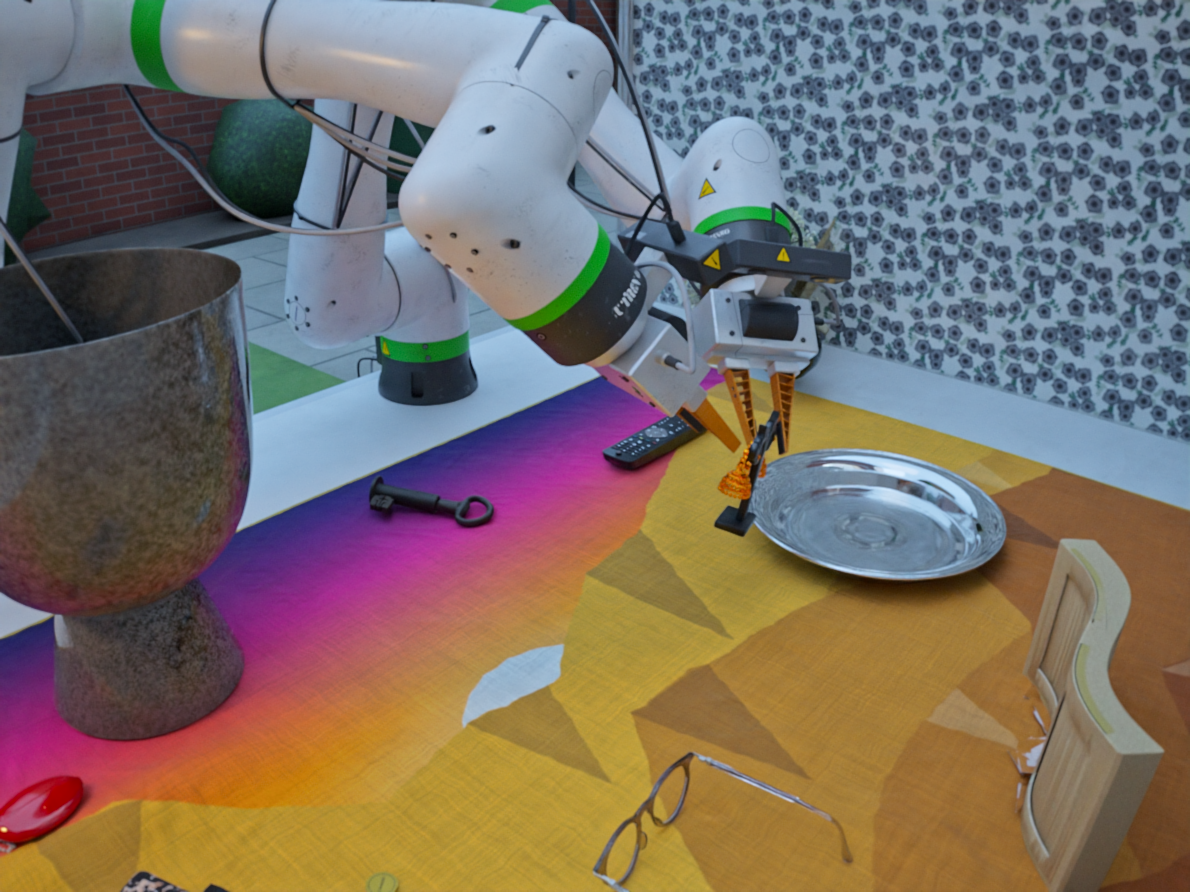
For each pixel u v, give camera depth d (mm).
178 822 656
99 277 796
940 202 1427
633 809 692
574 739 763
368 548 1030
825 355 1601
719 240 716
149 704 741
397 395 1396
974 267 1426
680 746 755
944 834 655
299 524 1076
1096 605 678
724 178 949
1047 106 1266
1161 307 1250
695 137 1684
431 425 1331
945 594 947
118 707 734
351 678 829
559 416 1357
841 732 765
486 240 641
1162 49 1129
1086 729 568
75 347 557
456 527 1073
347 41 717
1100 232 1276
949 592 950
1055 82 1246
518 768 732
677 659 858
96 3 707
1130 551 1014
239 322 687
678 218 1040
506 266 657
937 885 614
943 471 1128
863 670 839
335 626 900
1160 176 1192
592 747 754
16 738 733
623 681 830
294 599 939
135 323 818
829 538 1050
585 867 642
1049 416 1372
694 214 974
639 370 724
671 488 1161
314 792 702
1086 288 1318
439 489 1156
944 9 1314
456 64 692
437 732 768
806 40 1479
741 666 848
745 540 1049
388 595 949
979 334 1457
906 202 1465
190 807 668
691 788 712
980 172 1368
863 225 1529
